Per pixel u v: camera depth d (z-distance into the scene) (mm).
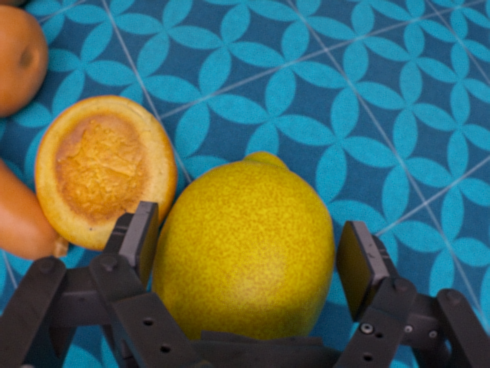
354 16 273
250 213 149
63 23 249
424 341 119
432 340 118
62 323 110
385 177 236
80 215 178
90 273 111
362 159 238
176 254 150
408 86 259
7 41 174
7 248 177
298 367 91
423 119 252
